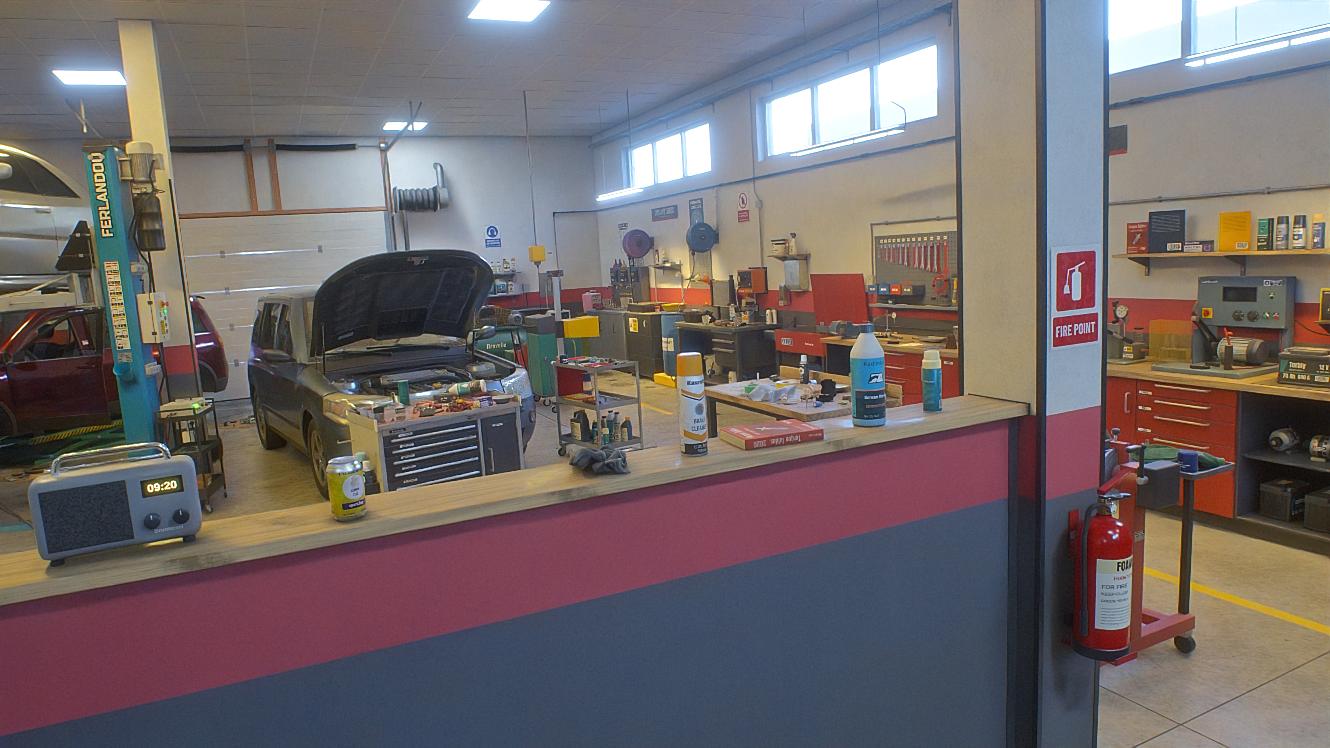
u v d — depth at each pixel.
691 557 1.928
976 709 2.392
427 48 8.233
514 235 14.439
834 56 8.534
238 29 7.147
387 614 1.643
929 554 2.247
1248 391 4.545
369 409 5.093
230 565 1.512
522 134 14.154
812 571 2.082
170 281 6.960
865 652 2.186
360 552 1.609
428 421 4.974
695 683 1.969
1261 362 4.903
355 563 1.607
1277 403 4.805
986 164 2.334
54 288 6.895
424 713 1.696
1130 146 5.745
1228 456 4.724
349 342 7.267
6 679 1.378
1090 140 2.237
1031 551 2.346
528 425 6.914
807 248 9.358
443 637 1.697
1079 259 2.258
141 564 1.415
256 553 1.492
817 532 2.076
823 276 8.968
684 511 1.907
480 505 1.661
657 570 1.893
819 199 9.052
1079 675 2.452
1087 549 2.242
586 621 1.831
